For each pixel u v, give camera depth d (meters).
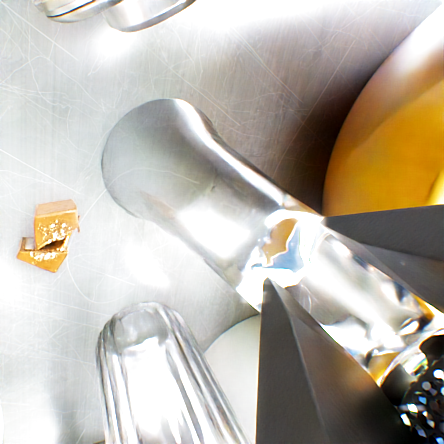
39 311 0.179
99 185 0.162
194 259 0.199
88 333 0.196
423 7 0.181
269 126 0.179
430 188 0.091
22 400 0.201
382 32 0.179
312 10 0.161
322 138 0.194
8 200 0.151
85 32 0.134
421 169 0.095
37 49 0.131
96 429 0.233
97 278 0.183
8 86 0.133
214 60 0.156
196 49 0.151
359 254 0.055
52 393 0.206
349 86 0.186
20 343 0.184
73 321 0.189
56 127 0.145
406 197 0.099
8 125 0.139
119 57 0.142
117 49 0.140
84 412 0.222
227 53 0.156
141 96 0.151
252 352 0.211
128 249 0.182
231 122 0.171
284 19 0.158
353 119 0.143
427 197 0.092
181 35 0.146
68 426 0.222
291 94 0.176
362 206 0.120
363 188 0.120
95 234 0.172
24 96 0.136
